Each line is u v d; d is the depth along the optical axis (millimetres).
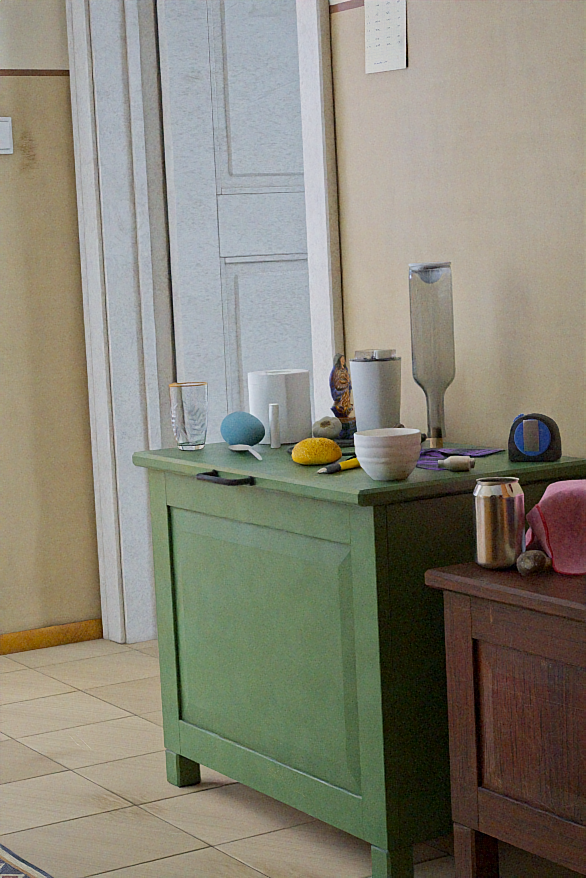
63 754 3211
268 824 2774
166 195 4066
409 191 2988
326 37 3138
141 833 2757
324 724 2562
